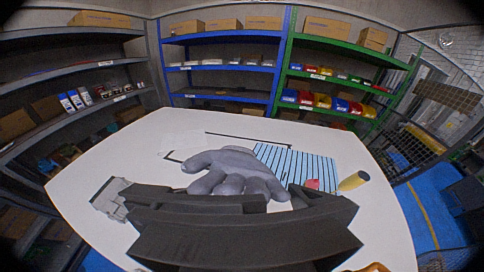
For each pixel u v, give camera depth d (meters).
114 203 0.294
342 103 1.170
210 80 1.602
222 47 1.213
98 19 0.297
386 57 0.559
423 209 0.635
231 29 0.717
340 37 0.623
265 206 0.053
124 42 0.792
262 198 0.054
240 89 1.389
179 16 0.893
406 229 0.202
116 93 0.843
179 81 1.686
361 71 1.040
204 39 1.032
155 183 0.443
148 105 1.677
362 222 0.296
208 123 0.916
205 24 0.750
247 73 1.437
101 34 0.456
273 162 0.603
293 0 0.604
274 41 1.041
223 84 1.618
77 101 0.517
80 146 0.743
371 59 0.826
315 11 0.670
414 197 0.840
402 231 0.202
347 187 0.298
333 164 0.595
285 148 0.704
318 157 0.644
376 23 0.540
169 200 0.052
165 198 0.052
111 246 0.166
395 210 0.303
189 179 0.486
